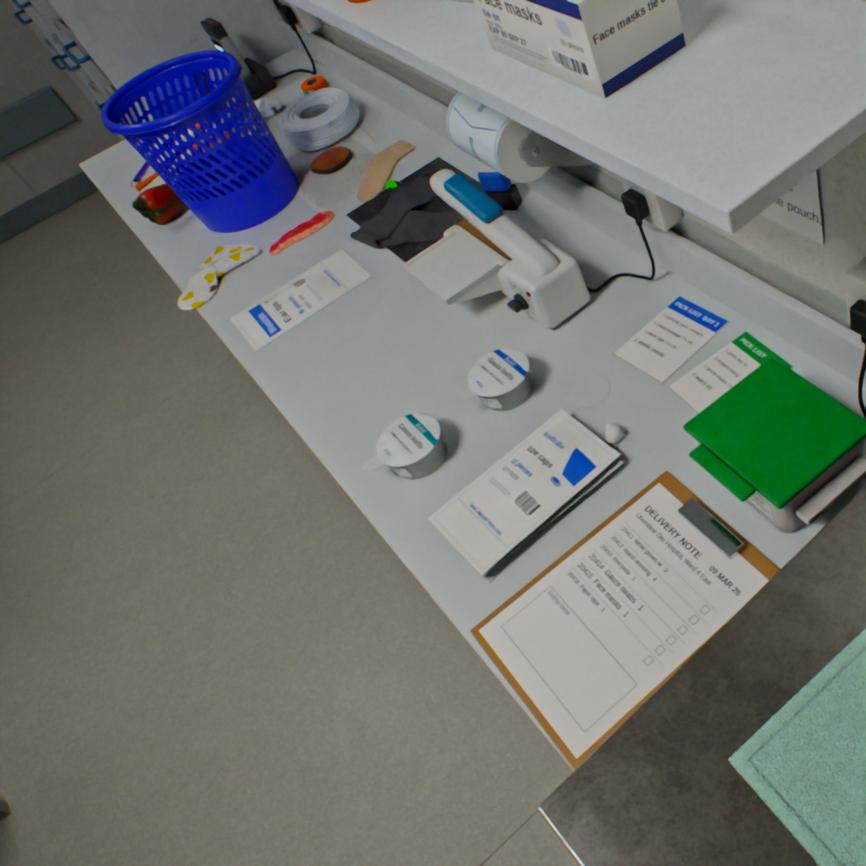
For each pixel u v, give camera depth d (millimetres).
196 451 2645
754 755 675
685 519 1059
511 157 1278
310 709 2005
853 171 929
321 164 1793
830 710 686
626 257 1423
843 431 992
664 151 673
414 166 1739
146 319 3152
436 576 1087
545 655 982
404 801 1823
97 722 2092
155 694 2112
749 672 730
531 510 1085
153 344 3044
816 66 710
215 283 1594
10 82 3486
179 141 1535
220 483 2536
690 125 690
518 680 969
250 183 1650
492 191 1551
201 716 2048
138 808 1928
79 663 2215
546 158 1301
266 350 1447
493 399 1220
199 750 1991
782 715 691
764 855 638
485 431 1231
